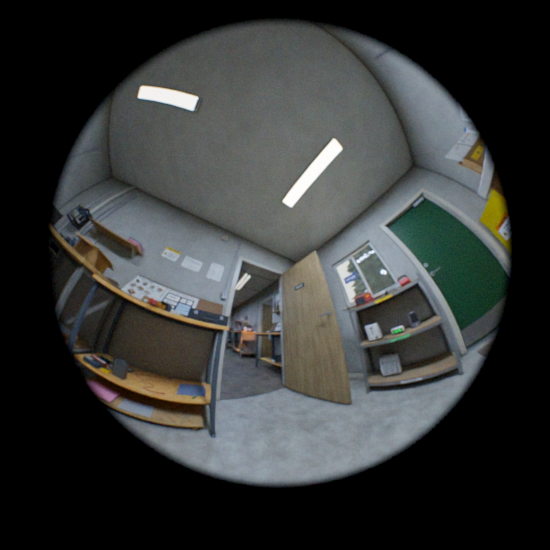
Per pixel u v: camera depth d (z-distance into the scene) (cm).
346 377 57.7
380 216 144.1
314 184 147.4
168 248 114.1
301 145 106.6
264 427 27.0
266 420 34.5
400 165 99.8
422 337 46.8
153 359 42.6
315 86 47.9
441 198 54.8
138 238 86.8
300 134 96.0
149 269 84.7
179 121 60.2
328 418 30.3
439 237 61.6
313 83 45.1
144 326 53.9
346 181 139.4
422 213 85.2
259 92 55.4
